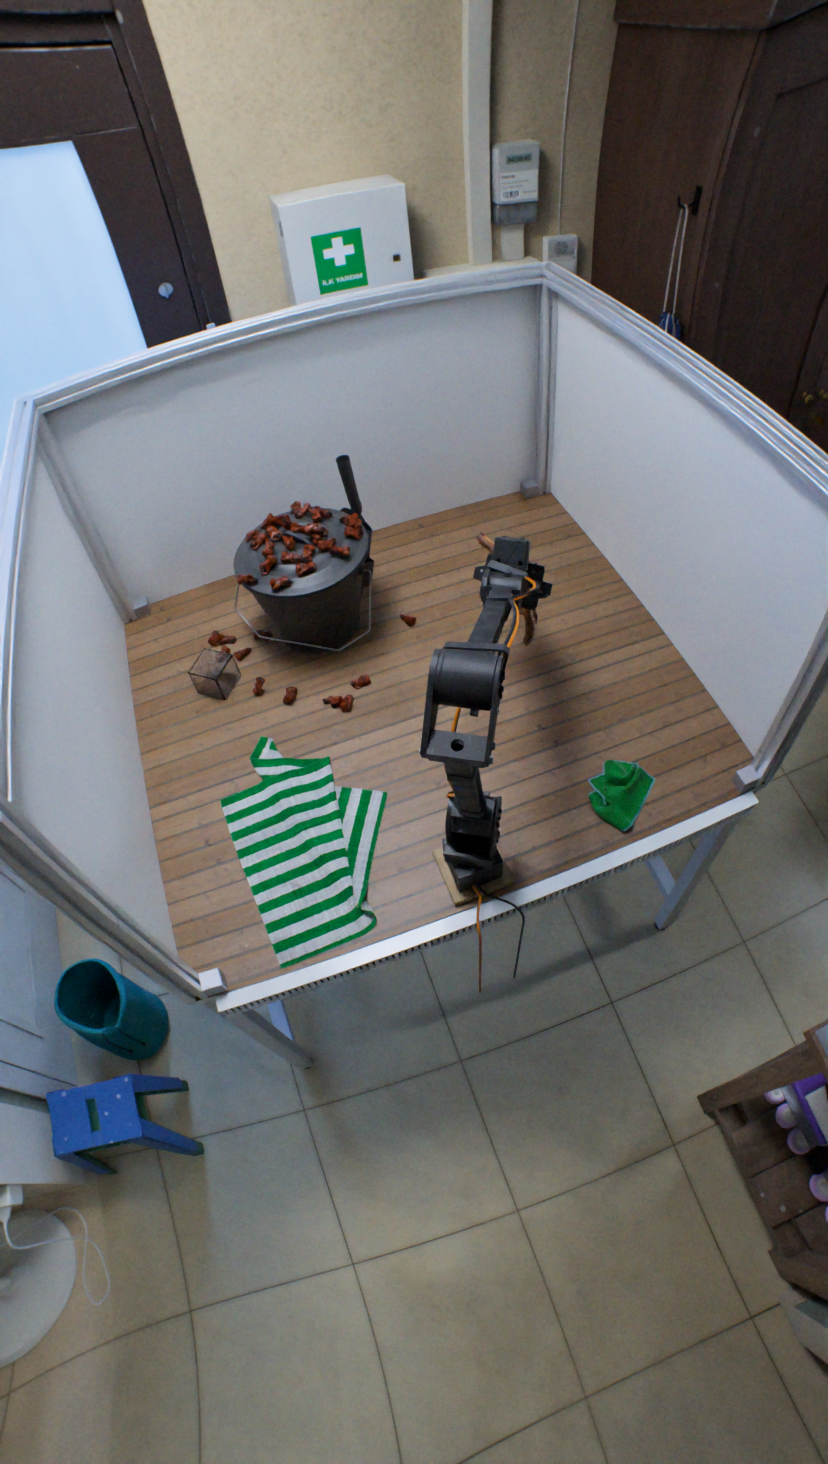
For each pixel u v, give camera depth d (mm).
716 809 1372
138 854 1282
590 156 1602
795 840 2262
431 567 1814
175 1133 1743
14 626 877
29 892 2162
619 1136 1805
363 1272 1646
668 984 2045
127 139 1308
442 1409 1458
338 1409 1473
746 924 2119
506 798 1426
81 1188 1770
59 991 1843
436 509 1930
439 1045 2012
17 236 1384
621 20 1385
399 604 1748
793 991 1975
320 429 1610
